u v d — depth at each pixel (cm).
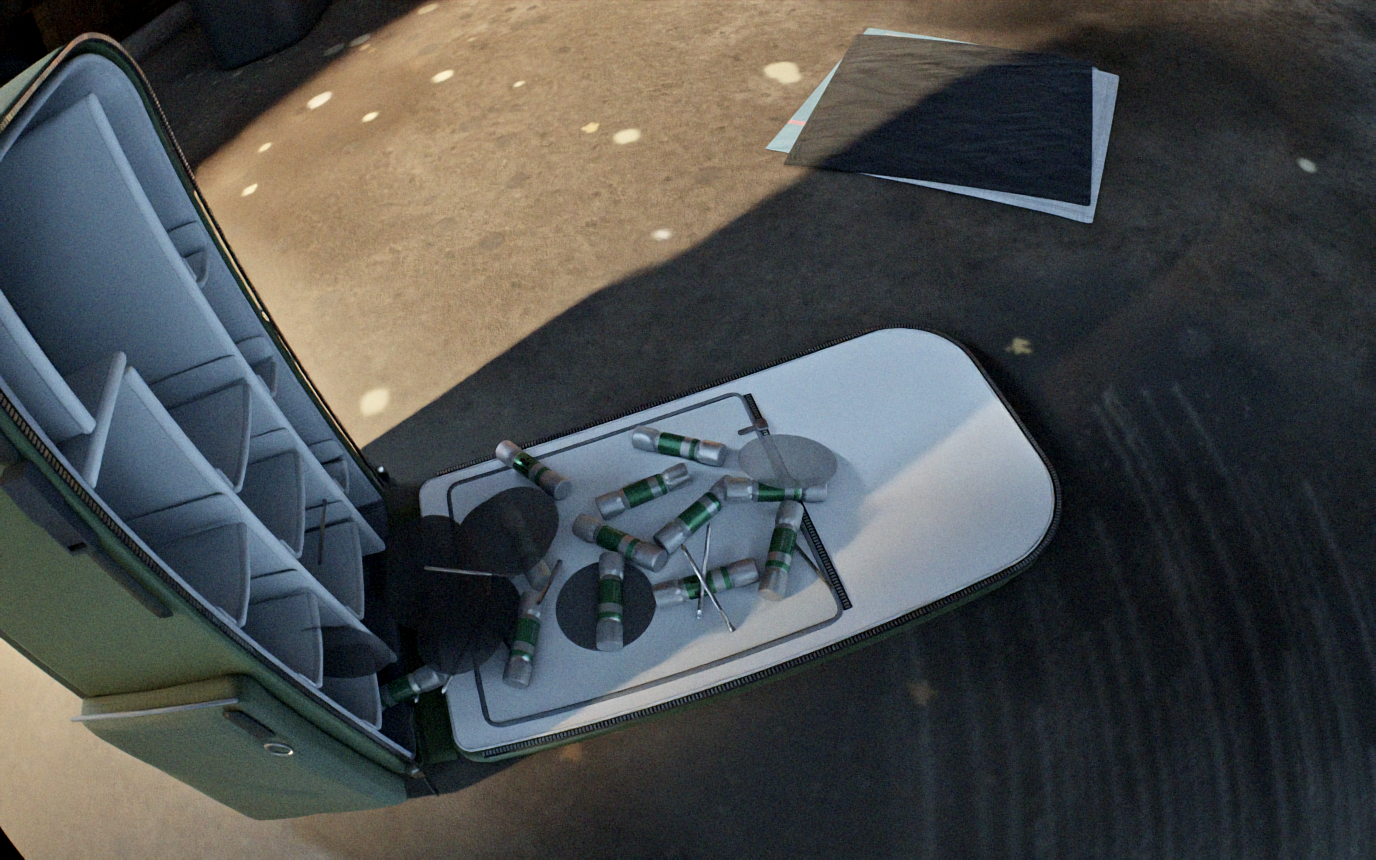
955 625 38.2
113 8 143.9
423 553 43.4
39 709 35.8
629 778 34.4
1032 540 39.3
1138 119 67.9
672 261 61.7
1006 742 33.0
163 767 24.6
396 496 48.8
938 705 35.1
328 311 63.6
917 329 51.3
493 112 83.8
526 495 43.5
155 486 26.0
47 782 31.3
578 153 74.9
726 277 59.5
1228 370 46.3
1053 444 45.1
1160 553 38.5
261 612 31.5
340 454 43.0
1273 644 32.6
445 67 95.5
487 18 105.5
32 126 24.5
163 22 149.3
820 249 60.4
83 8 135.8
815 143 69.9
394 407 54.6
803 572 40.1
